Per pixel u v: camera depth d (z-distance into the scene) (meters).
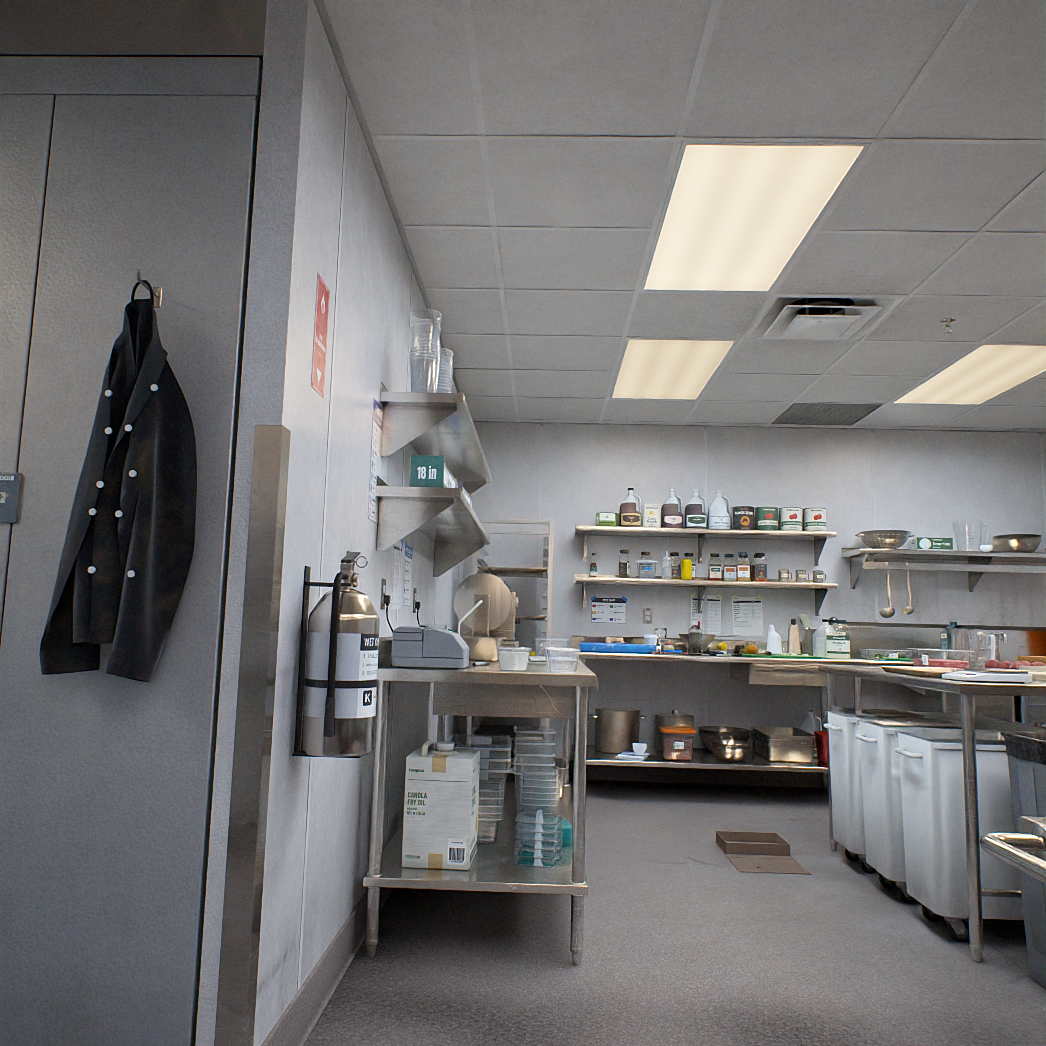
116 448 1.840
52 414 1.952
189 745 1.849
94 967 1.798
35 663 1.882
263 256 1.983
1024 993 2.601
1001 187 2.898
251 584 1.885
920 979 2.685
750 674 5.383
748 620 6.178
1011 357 4.631
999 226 3.171
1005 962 2.847
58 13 2.083
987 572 6.167
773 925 3.146
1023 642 6.029
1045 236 3.240
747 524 6.056
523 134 2.663
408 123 2.621
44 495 1.929
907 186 2.908
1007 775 3.045
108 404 1.849
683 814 5.013
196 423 1.938
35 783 1.850
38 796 1.846
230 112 2.031
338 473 2.466
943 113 2.499
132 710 1.862
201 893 1.816
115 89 2.050
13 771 1.854
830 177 2.862
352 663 2.052
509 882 2.742
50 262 1.998
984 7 2.075
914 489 6.258
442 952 2.799
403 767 3.757
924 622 6.138
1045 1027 2.375
